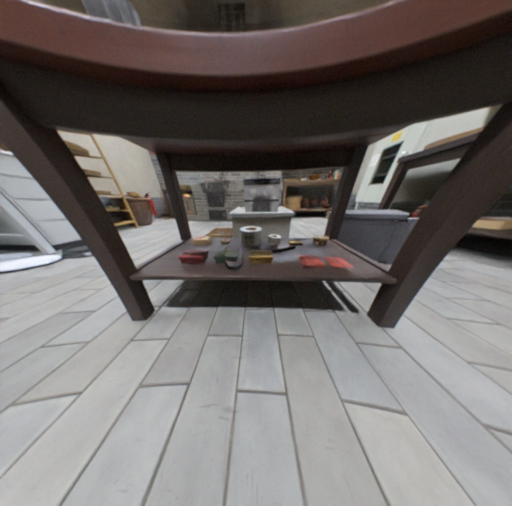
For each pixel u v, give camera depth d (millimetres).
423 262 472
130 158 2844
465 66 322
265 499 306
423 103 337
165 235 1977
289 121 345
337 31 278
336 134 358
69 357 541
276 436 356
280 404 397
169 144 660
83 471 351
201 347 529
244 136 358
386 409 408
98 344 569
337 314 662
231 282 899
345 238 1163
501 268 1073
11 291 903
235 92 329
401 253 512
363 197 2210
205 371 462
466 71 324
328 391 422
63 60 318
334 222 918
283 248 772
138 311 623
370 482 325
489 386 478
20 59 340
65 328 647
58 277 1015
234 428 366
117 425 389
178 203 900
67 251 1276
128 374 473
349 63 293
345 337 563
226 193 2689
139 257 1286
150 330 602
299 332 577
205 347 527
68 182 416
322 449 346
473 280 939
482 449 381
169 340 562
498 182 381
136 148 2990
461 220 416
